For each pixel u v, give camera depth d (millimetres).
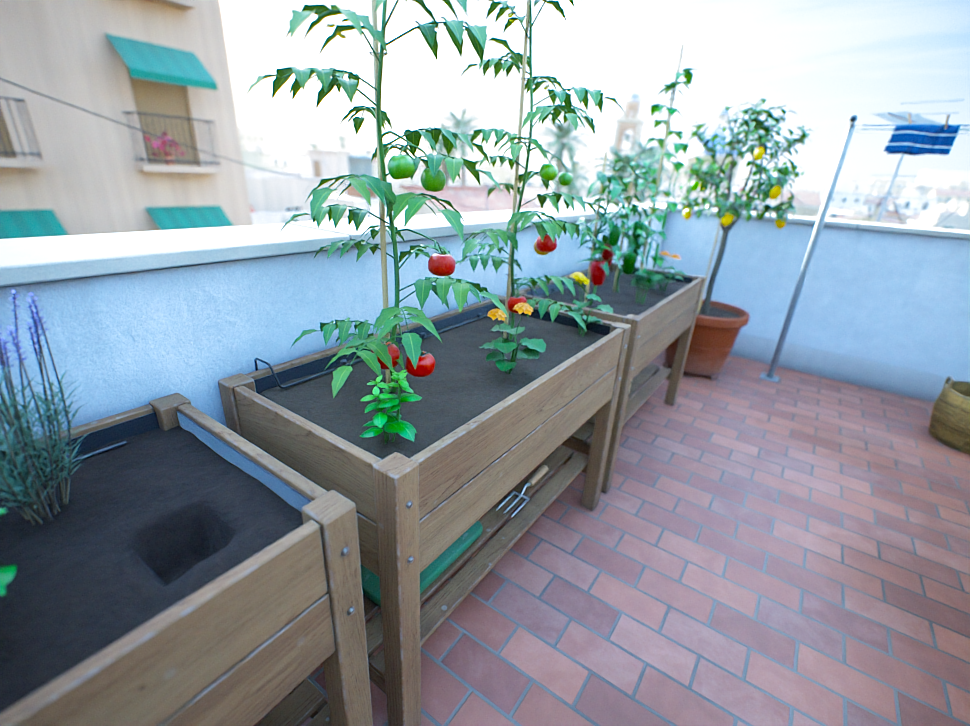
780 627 1462
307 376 1214
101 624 553
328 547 677
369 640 1115
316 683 1225
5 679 488
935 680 1330
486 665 1295
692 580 1615
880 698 1274
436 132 1019
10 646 521
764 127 2718
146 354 951
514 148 1131
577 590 1548
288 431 941
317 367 1239
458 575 1308
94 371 886
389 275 1443
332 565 693
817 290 3329
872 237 3070
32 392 626
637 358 1859
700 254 3699
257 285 1104
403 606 892
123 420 899
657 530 1836
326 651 746
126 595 593
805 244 3289
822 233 3215
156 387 983
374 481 802
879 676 1332
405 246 1466
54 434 682
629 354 1766
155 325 950
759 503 2030
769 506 2015
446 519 949
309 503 694
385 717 1159
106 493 759
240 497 768
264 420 989
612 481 2115
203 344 1039
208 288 1015
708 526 1874
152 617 567
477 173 957
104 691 471
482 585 1544
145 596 591
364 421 1027
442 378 1253
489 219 1845
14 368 792
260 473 797
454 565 1340
